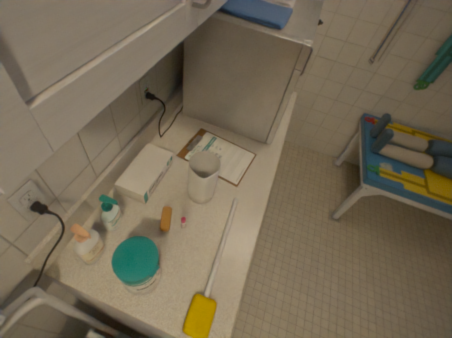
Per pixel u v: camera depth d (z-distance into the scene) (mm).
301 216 2045
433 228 2139
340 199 2209
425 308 1705
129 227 897
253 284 1660
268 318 1545
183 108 1270
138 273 641
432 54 1660
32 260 700
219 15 919
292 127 2461
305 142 2534
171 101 1244
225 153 1181
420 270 1878
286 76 963
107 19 286
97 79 295
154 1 360
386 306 1681
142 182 949
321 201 2168
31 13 205
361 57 1819
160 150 1063
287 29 918
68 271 782
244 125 1208
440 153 1729
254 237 935
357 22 1680
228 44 954
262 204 1032
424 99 1869
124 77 344
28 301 633
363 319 1611
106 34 293
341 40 1787
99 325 1004
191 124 1287
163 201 982
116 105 857
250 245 913
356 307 1652
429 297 1757
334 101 2124
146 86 989
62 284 809
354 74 1917
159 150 1062
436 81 1760
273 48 906
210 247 889
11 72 206
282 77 971
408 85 1840
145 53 372
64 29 239
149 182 953
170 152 1063
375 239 1997
